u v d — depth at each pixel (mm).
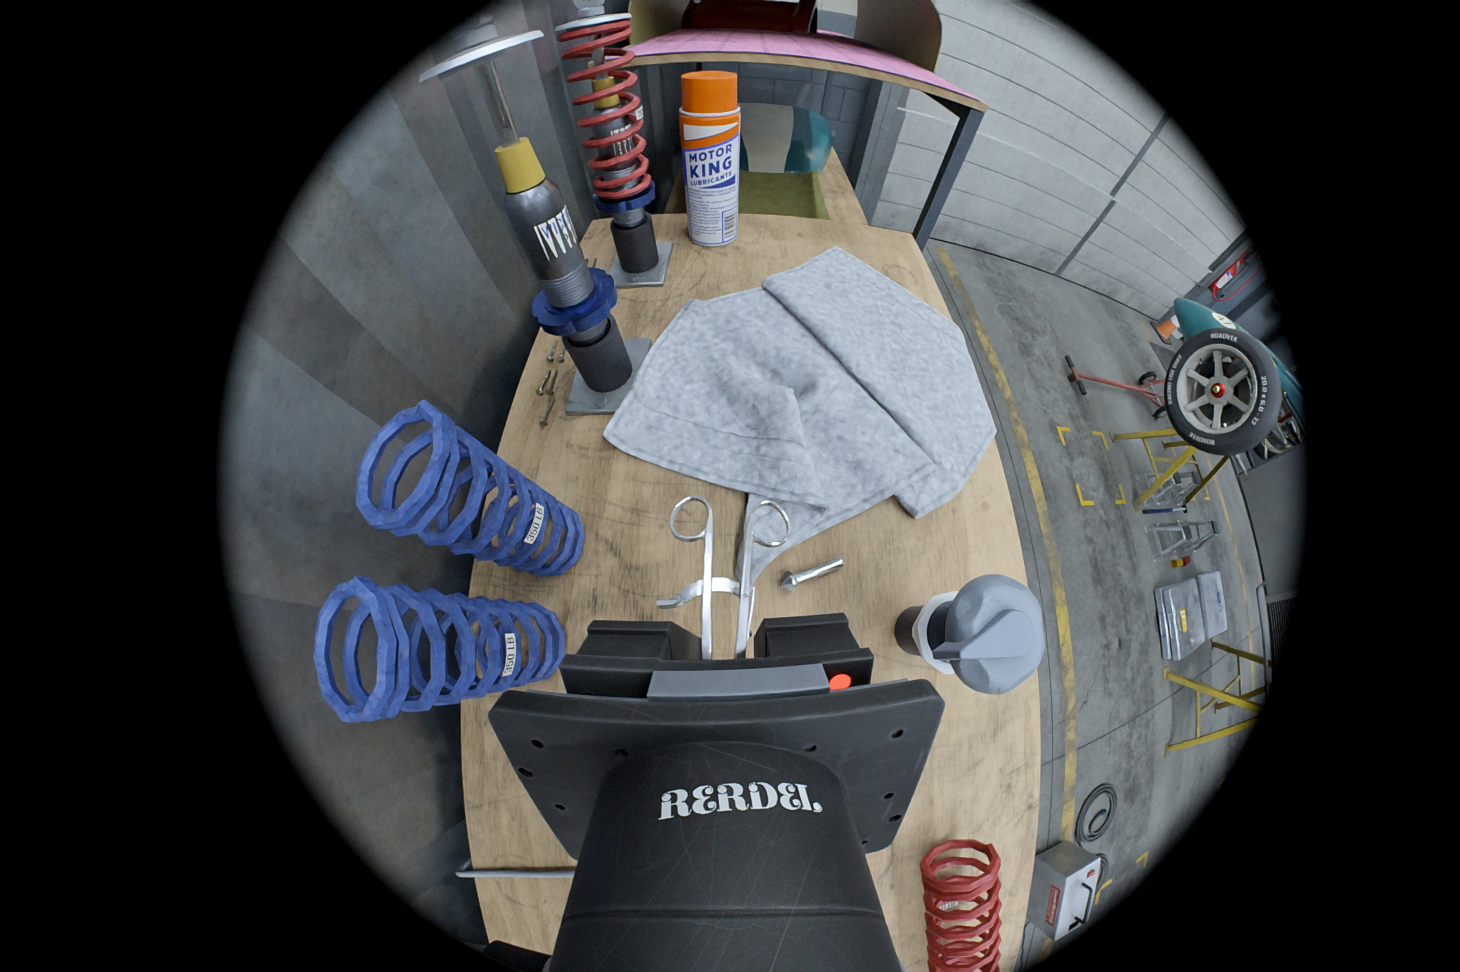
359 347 176
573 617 291
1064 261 1957
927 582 325
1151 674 1049
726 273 466
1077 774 900
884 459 349
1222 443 704
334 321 147
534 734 56
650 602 302
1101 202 1424
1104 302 2116
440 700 146
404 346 231
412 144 150
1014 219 1750
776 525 328
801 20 583
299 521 127
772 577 319
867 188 1714
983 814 239
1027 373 1619
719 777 51
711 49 331
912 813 242
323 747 110
